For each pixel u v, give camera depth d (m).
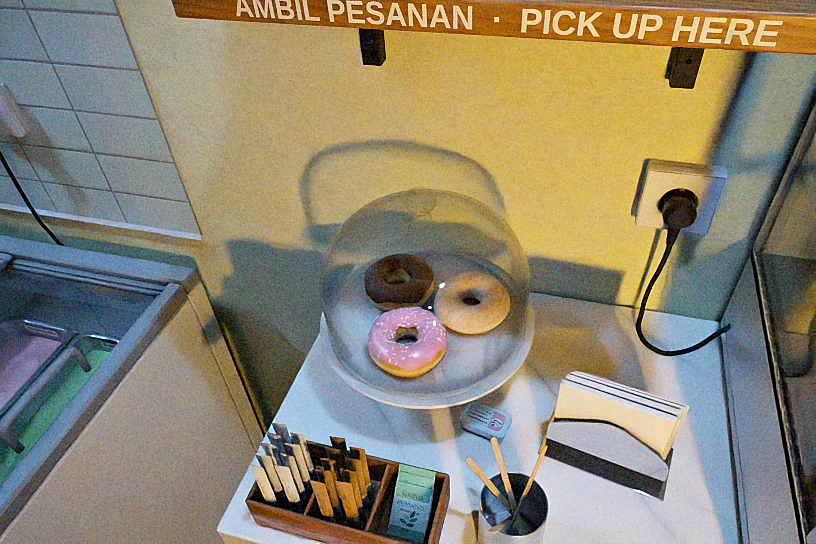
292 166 0.874
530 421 0.735
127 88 0.860
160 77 0.834
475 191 0.812
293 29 0.728
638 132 0.693
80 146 0.968
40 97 0.920
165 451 1.035
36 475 0.773
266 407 1.381
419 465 0.700
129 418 0.931
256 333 1.190
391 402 0.647
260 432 1.379
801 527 0.482
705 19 0.368
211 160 0.912
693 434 0.710
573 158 0.738
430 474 0.638
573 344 0.820
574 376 0.636
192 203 0.988
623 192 0.750
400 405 0.646
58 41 0.838
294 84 0.780
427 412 0.753
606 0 0.384
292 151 0.856
